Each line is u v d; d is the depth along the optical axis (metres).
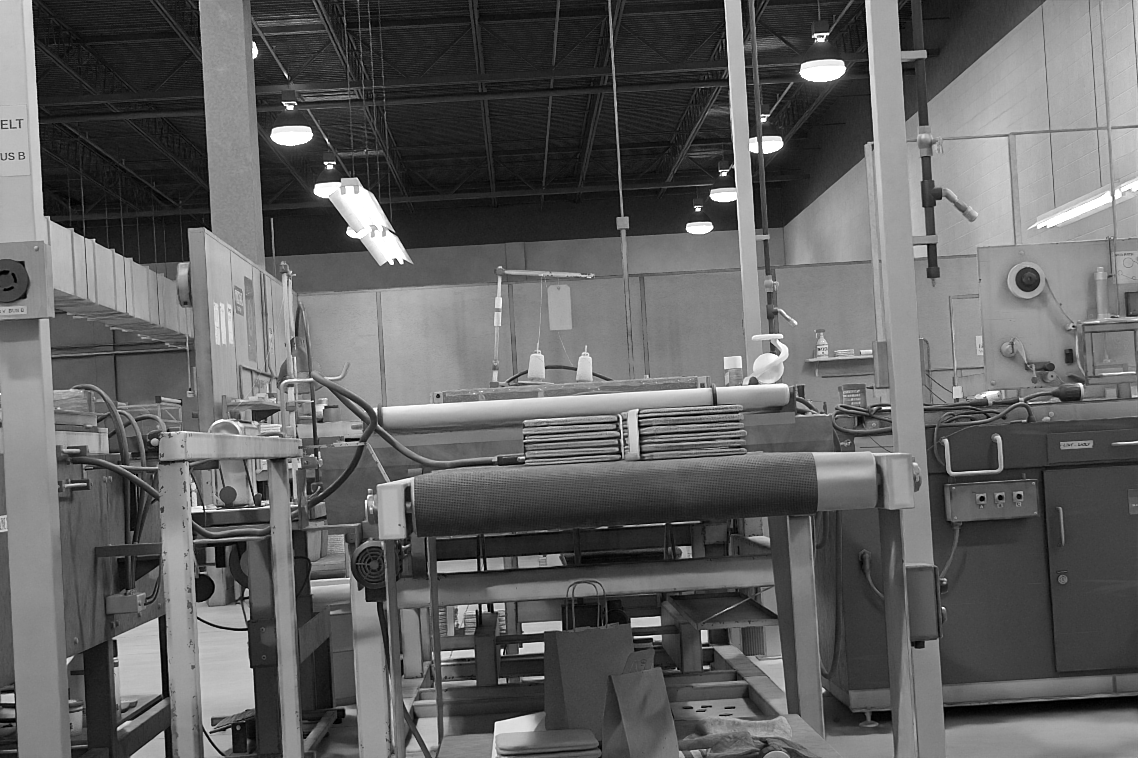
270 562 6.137
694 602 5.973
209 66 17.575
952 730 6.139
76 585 4.589
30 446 2.945
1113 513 6.385
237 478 6.400
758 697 5.799
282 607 4.417
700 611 5.642
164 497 3.096
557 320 7.487
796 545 5.073
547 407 4.820
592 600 7.234
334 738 6.778
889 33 4.555
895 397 4.530
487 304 19.585
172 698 3.087
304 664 7.153
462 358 19.563
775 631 8.425
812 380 19.628
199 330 13.829
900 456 2.926
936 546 6.390
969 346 19.670
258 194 17.894
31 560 2.940
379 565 4.412
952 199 4.568
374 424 4.603
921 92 4.572
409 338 19.559
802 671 5.064
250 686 8.561
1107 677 6.388
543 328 19.589
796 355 19.632
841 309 19.655
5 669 3.934
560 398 4.832
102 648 4.942
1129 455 6.391
